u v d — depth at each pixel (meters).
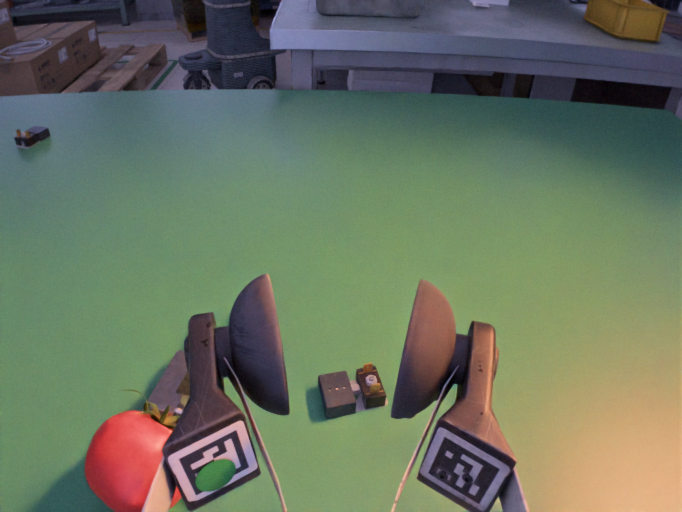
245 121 0.704
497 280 0.442
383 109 0.758
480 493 0.108
